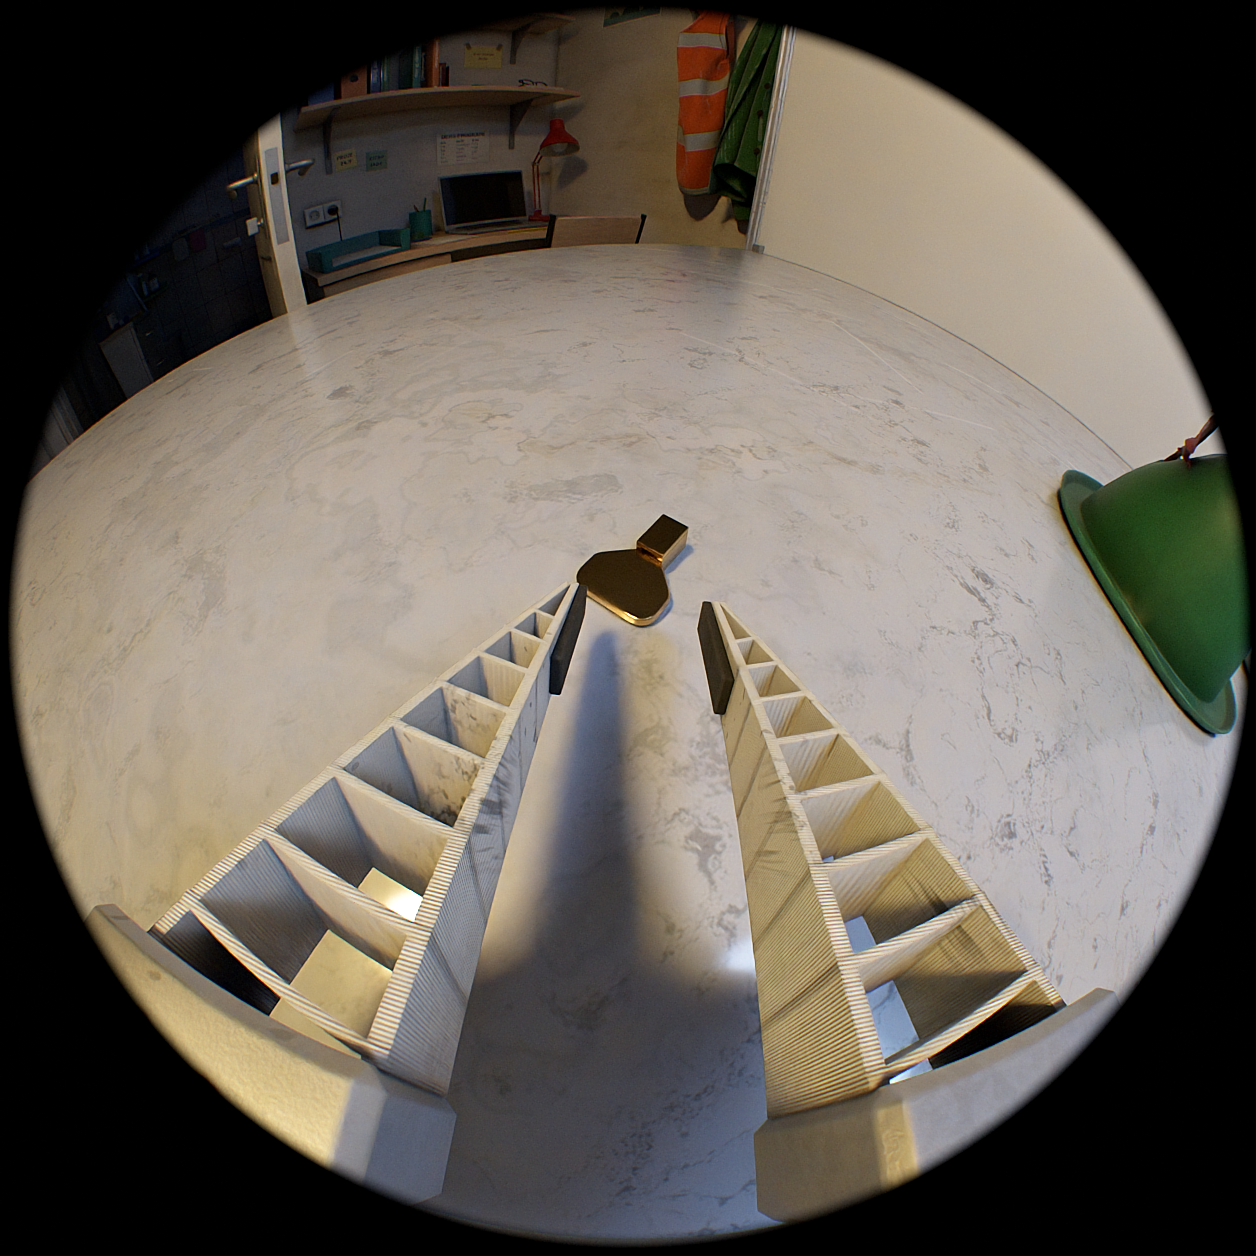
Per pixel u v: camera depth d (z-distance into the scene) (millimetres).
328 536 133
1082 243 254
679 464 168
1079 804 93
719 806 94
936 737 107
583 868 84
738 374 232
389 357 228
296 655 106
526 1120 50
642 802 94
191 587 115
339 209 846
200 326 1951
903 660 122
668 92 691
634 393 202
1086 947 64
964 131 263
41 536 125
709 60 473
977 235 387
